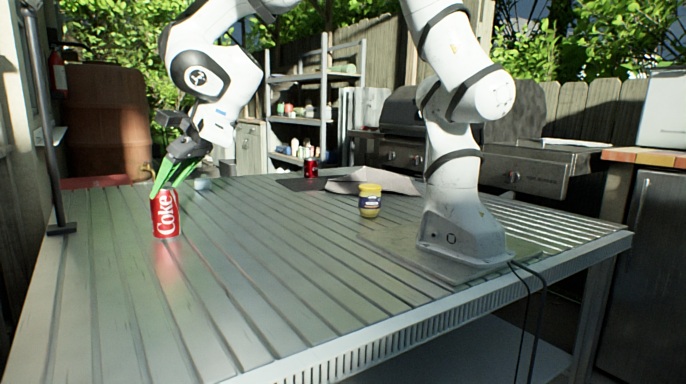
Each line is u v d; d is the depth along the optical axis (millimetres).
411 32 743
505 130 1661
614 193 1373
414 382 1104
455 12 693
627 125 1809
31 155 1295
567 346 1675
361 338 523
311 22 7976
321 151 3253
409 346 573
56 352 472
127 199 1237
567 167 1319
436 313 592
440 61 721
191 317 559
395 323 562
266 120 4151
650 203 1272
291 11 8188
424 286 676
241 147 4803
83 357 464
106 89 2634
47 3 2806
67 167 3084
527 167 1432
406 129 1849
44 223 1356
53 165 876
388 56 3138
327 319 563
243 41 5598
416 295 642
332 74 3194
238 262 760
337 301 625
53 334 528
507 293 706
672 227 1230
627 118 1806
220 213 1102
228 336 515
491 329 1383
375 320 563
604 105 1879
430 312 595
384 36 3151
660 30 3219
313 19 8239
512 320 1877
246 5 726
